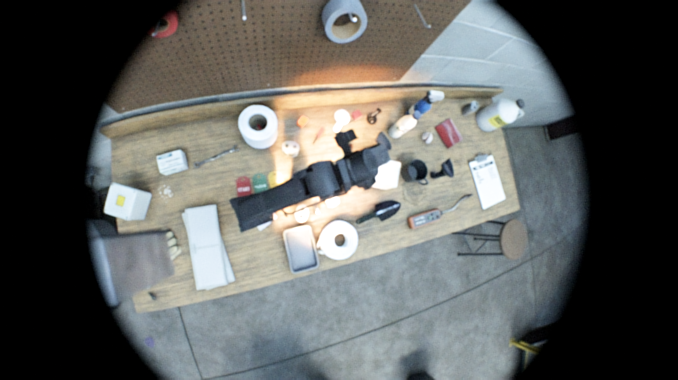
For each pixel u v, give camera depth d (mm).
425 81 1108
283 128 1019
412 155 1175
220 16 474
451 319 2169
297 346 1784
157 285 829
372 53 765
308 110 1056
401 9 573
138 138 857
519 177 2596
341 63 792
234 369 1640
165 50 517
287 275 965
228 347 1650
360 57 777
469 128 1297
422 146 1196
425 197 1172
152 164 866
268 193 472
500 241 1647
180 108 822
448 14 608
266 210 476
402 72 932
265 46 624
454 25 696
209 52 584
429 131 1218
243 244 933
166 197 870
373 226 1085
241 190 948
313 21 569
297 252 981
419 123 1206
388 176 998
